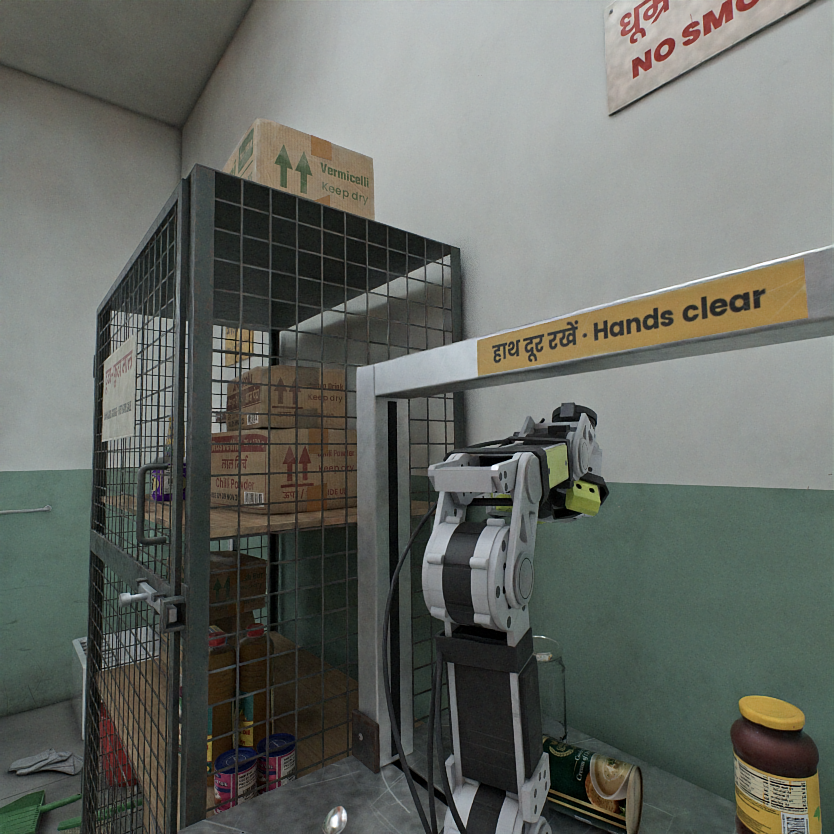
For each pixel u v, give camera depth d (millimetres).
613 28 923
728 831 647
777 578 708
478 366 646
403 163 1414
